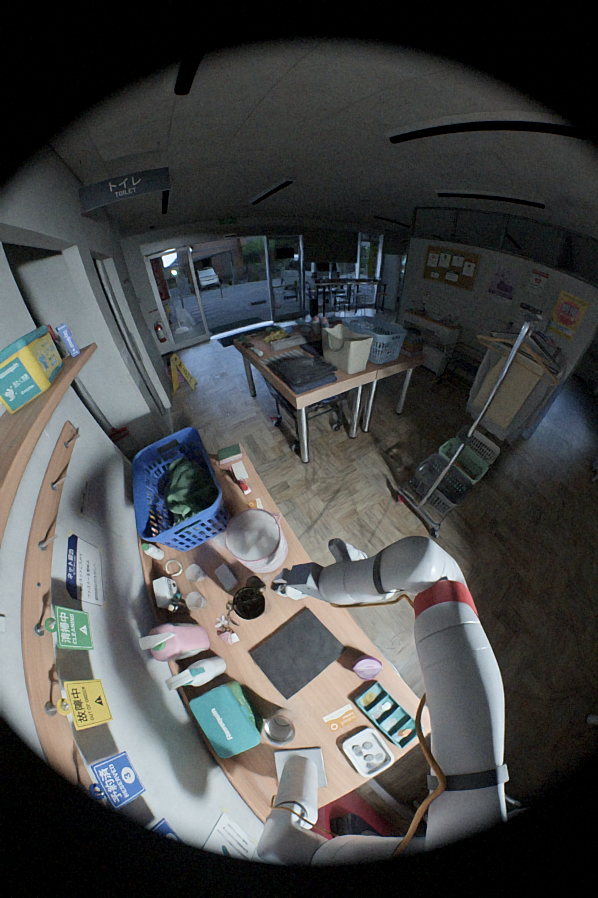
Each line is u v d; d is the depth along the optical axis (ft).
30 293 1.763
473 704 0.259
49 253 1.604
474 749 0.165
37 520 0.774
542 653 2.568
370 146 2.581
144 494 2.080
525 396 3.081
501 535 4.835
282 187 5.219
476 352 8.890
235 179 4.264
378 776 1.531
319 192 6.382
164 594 1.649
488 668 0.327
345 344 4.795
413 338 5.863
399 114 1.300
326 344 5.386
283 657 1.521
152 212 5.084
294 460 6.731
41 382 0.705
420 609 0.617
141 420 5.384
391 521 5.367
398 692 1.280
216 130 1.630
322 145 2.679
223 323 17.656
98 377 3.909
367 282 17.682
